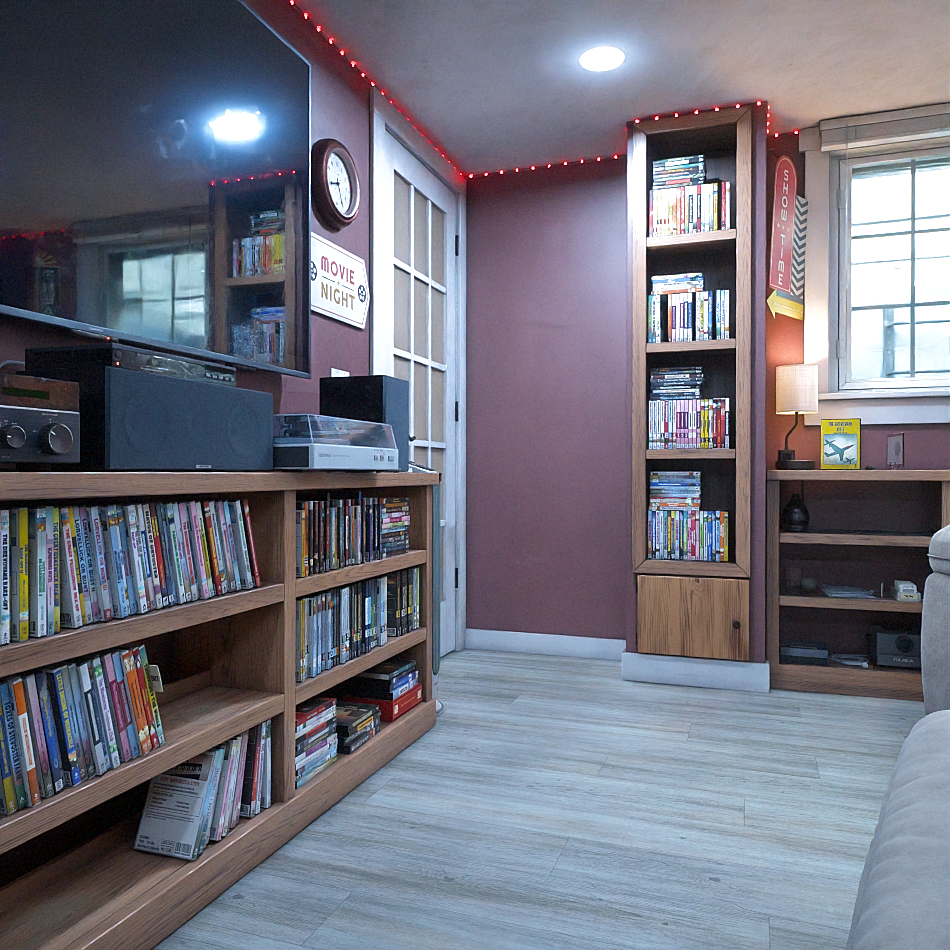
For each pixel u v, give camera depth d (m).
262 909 1.453
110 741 1.270
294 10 2.299
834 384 3.152
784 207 3.003
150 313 1.657
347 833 1.758
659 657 3.009
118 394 1.268
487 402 3.588
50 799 1.161
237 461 1.560
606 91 2.818
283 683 1.716
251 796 1.636
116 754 1.282
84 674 1.216
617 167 3.388
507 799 1.942
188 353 1.769
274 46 2.083
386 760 2.169
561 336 3.472
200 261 1.806
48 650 1.143
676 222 3.018
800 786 2.027
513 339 3.546
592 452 3.426
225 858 1.510
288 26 2.270
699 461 3.198
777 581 2.936
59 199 1.441
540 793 1.979
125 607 1.295
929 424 2.993
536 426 3.510
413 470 2.604
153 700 1.366
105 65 1.542
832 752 2.274
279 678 1.719
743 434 2.901
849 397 3.044
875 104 2.918
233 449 1.548
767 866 1.614
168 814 1.497
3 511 1.093
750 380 2.894
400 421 2.311
